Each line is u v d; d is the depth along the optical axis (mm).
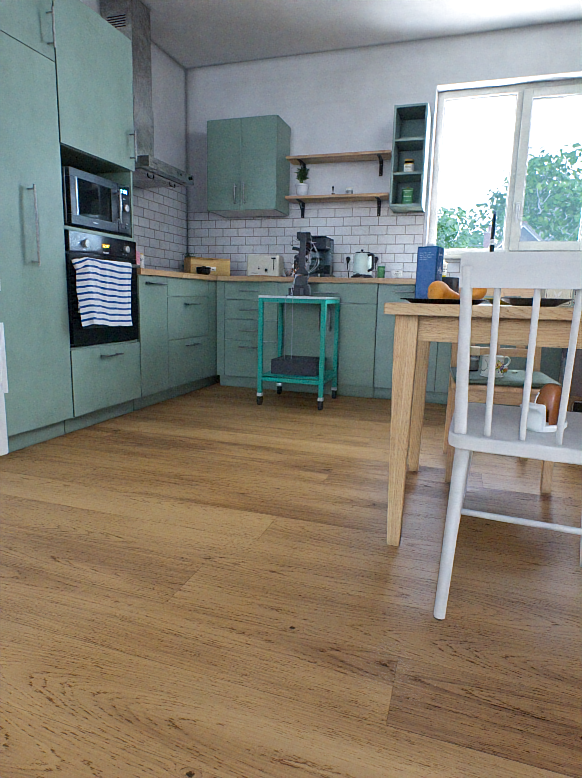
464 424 1172
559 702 978
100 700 955
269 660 1071
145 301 3209
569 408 2604
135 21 3451
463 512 1374
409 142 3829
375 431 2943
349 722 920
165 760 836
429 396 3782
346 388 3971
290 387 4115
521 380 2028
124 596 1284
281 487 2043
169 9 3580
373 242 4251
